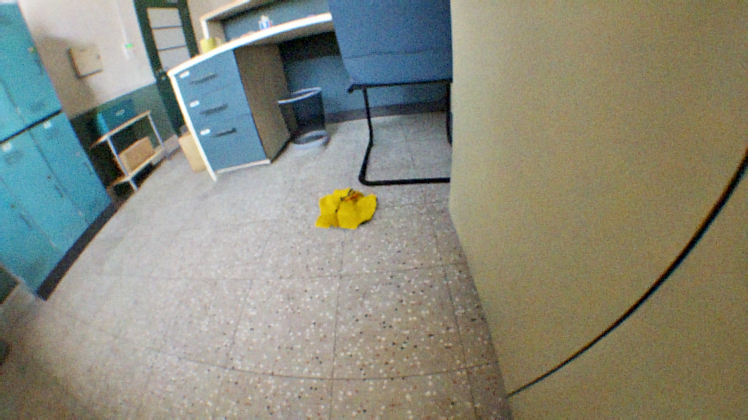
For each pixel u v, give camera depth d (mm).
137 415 310
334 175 1154
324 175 1167
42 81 476
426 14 606
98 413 267
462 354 474
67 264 766
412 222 838
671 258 84
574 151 180
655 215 98
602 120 136
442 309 573
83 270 768
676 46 54
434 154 1219
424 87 1676
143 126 1829
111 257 843
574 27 131
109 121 1171
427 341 512
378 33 671
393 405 405
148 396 363
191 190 1287
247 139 1183
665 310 84
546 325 240
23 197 463
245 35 1225
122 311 580
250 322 580
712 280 53
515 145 293
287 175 1222
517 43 225
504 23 236
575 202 188
